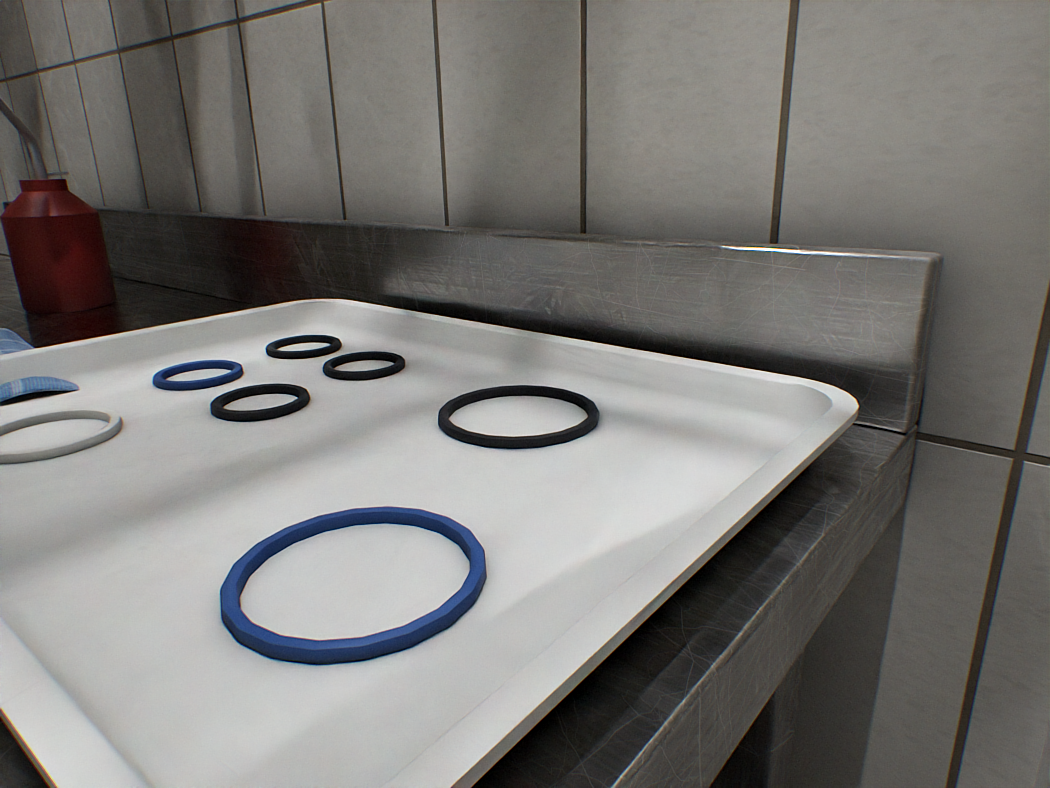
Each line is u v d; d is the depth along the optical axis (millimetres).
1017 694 350
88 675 178
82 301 652
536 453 303
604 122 413
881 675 392
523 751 157
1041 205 295
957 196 313
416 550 231
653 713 167
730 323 363
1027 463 322
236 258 658
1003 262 308
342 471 290
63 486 283
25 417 348
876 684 396
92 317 625
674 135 388
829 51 330
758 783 365
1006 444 325
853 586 389
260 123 630
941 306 328
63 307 644
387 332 491
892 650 385
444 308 496
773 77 348
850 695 407
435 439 321
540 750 157
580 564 221
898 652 383
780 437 313
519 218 472
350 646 179
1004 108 295
